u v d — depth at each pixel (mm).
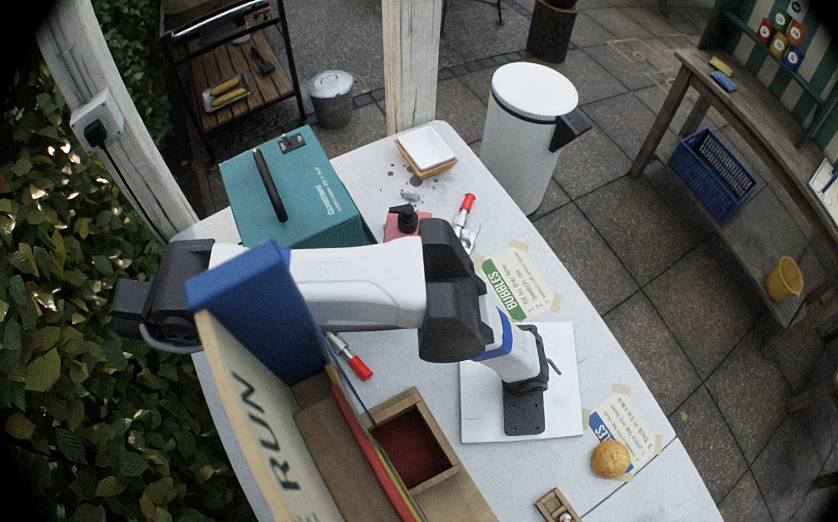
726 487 1262
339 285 332
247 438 162
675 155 1721
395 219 744
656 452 681
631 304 1648
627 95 2312
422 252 364
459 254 382
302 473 211
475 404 716
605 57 2510
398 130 1062
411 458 662
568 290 838
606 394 739
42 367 321
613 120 2178
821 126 1124
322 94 1817
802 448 1296
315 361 316
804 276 1761
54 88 520
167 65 2397
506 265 858
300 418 276
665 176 2002
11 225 310
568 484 660
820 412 1375
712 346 1563
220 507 697
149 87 1585
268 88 1886
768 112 1229
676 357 1540
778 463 1280
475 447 693
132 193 662
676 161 1805
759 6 1112
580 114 1324
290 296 225
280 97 1872
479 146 2008
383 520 238
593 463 662
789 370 1497
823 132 1127
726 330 1599
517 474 670
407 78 901
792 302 1474
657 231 1828
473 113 2121
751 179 1605
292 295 225
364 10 2658
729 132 2272
